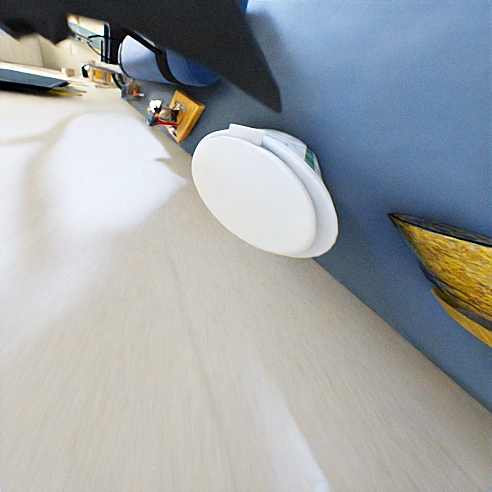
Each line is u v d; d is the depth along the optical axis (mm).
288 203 79
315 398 122
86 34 5044
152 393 105
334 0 159
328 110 159
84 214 196
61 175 256
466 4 117
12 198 202
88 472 89
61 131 427
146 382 107
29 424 95
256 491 96
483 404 125
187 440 98
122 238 177
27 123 434
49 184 233
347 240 153
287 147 105
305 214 74
